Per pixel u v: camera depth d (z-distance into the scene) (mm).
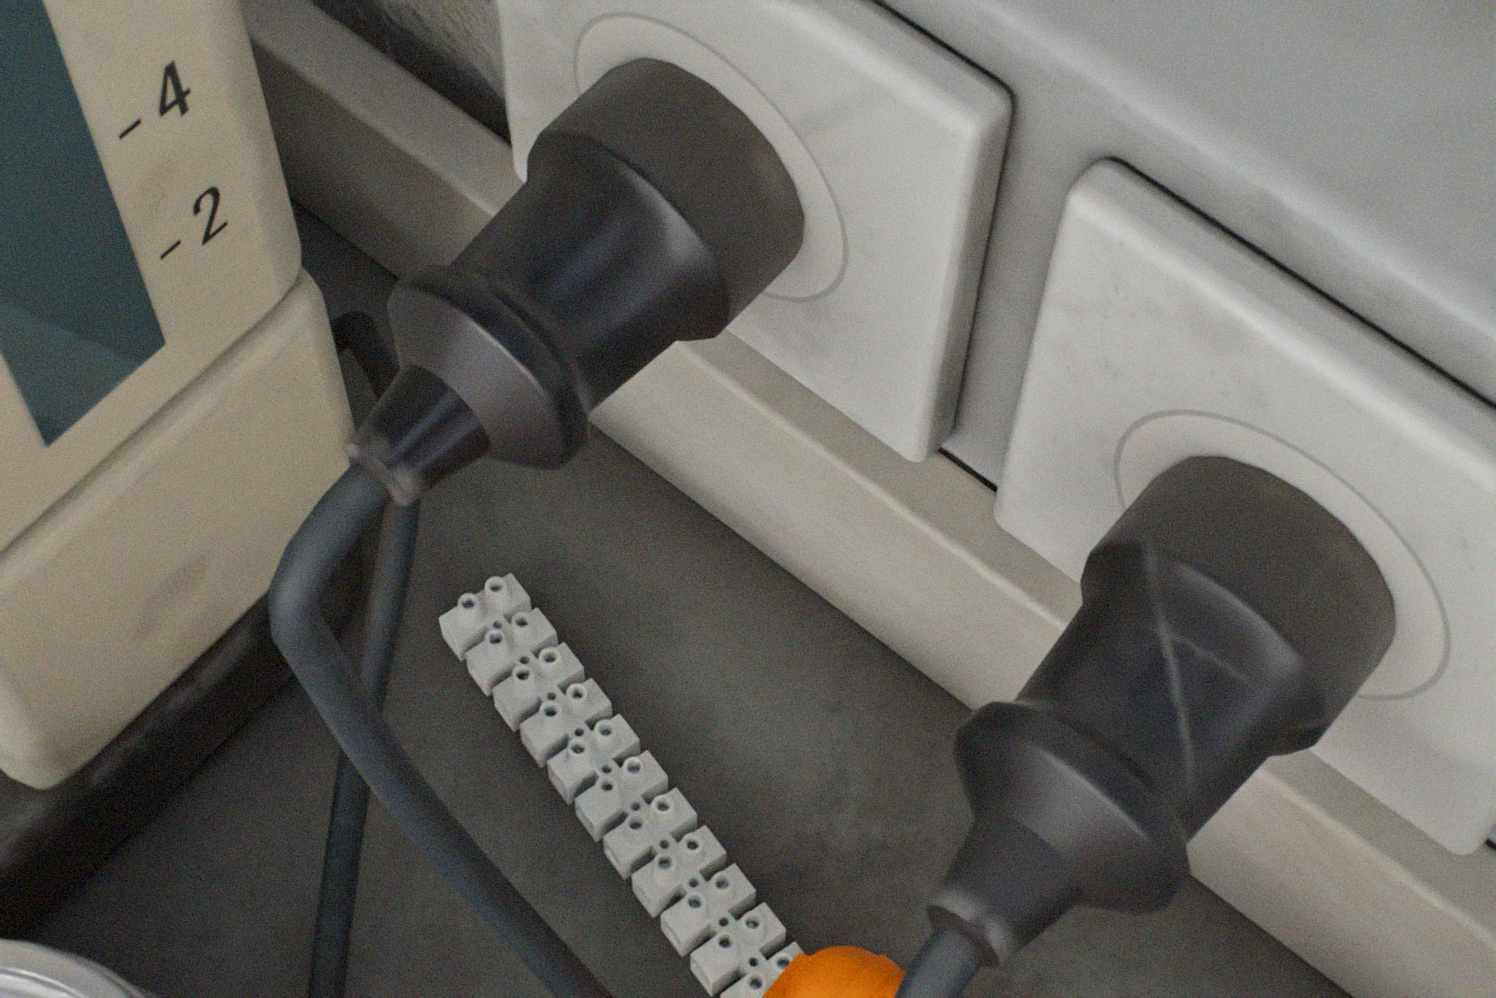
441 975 478
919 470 467
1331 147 277
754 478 498
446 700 506
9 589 390
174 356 387
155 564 423
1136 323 294
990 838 285
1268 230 280
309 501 457
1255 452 296
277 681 494
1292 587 289
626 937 483
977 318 338
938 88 292
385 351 491
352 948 480
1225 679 288
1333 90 281
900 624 500
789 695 509
